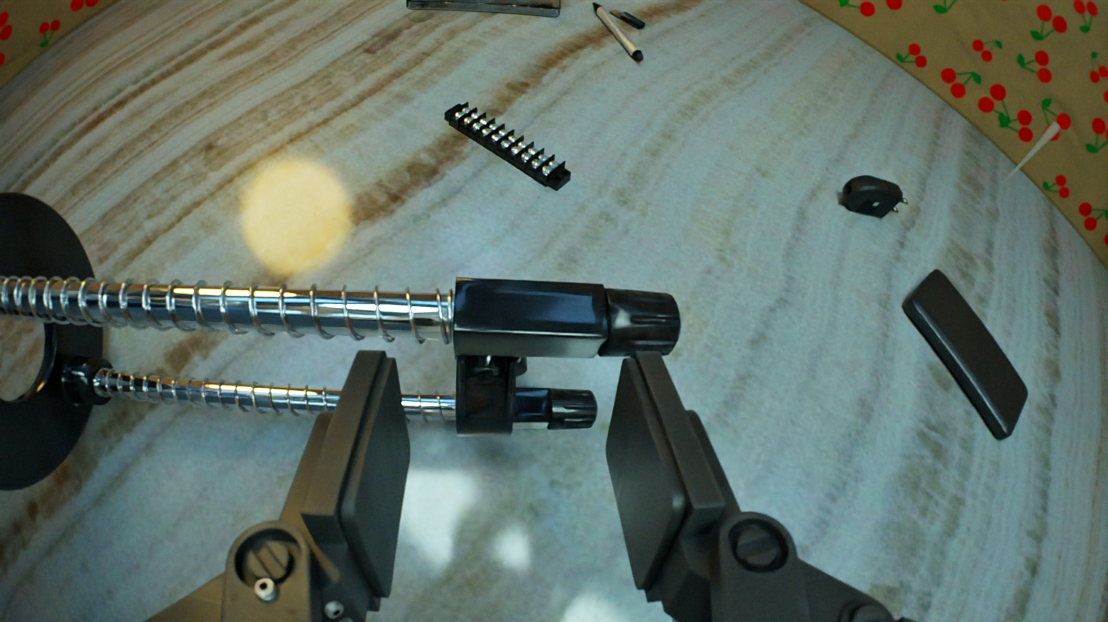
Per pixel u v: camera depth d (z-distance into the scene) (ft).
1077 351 1.109
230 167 0.989
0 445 0.408
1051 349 1.084
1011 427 0.865
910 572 0.729
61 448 0.565
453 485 0.734
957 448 0.874
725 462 0.808
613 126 1.201
